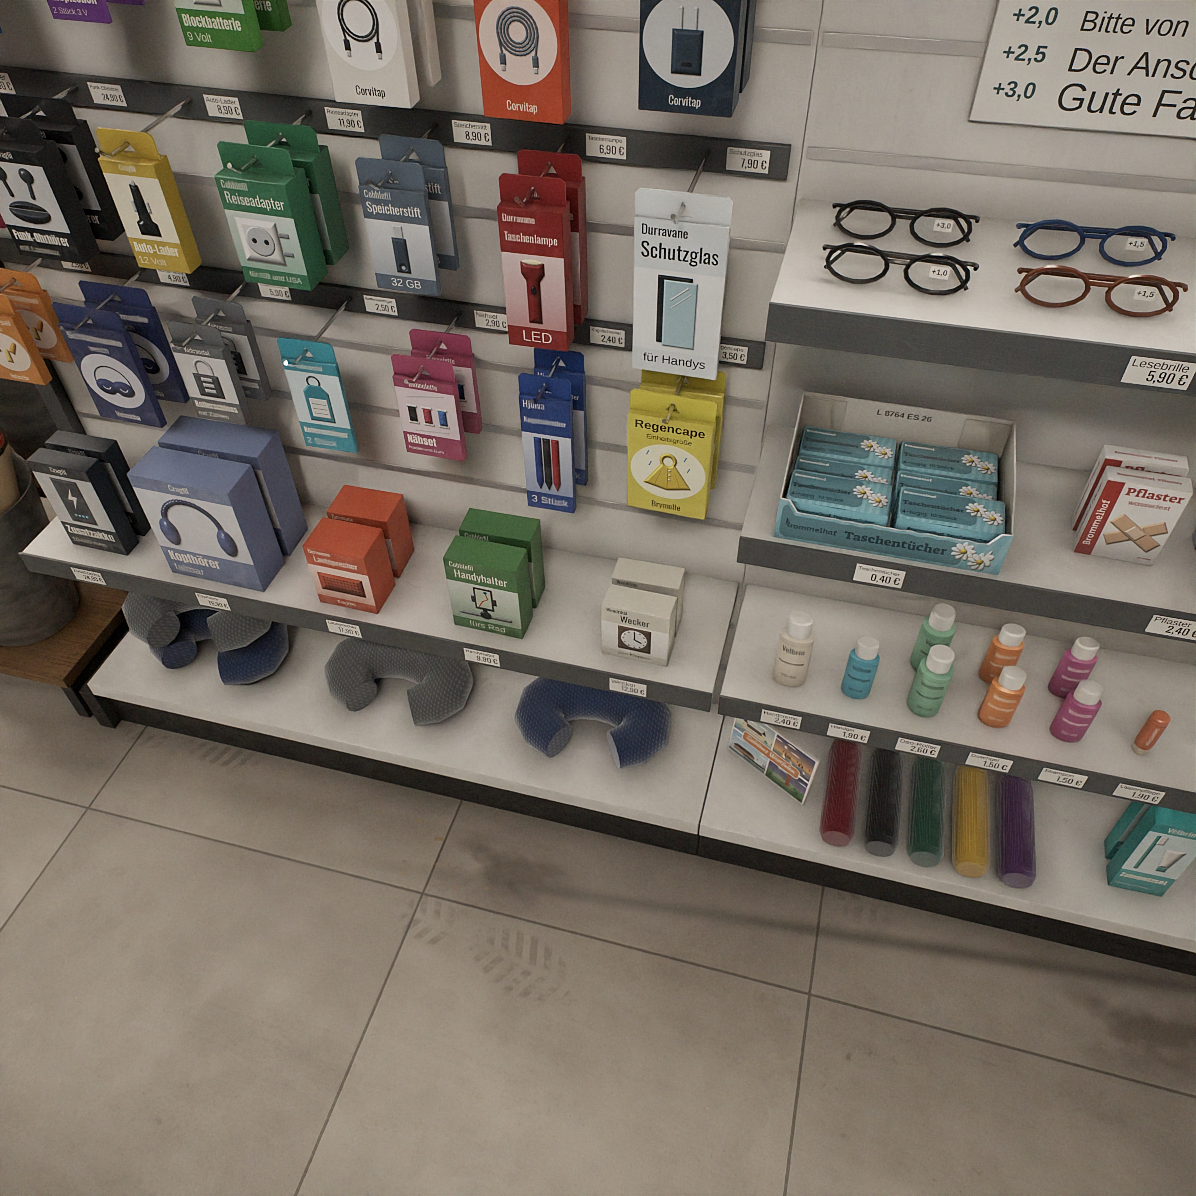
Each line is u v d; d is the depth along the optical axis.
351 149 1.103
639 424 1.095
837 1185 1.275
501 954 1.486
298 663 1.708
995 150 0.929
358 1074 1.375
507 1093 1.355
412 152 1.002
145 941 1.511
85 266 1.317
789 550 1.066
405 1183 1.284
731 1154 1.300
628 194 1.054
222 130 1.130
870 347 0.871
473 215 1.118
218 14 0.894
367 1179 1.288
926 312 0.858
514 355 1.242
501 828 1.631
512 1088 1.359
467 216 1.121
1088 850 1.444
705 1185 1.277
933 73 0.898
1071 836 1.460
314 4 1.000
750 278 1.084
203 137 1.143
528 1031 1.410
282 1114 1.343
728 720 1.611
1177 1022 1.406
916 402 1.138
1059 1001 1.427
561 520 1.427
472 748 1.582
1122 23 0.830
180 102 1.110
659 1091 1.353
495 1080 1.366
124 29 1.076
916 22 0.873
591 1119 1.331
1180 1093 1.343
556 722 1.525
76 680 1.745
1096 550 1.042
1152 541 1.015
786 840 1.462
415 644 1.376
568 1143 1.312
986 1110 1.332
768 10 0.897
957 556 1.028
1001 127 0.914
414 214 0.988
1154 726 1.170
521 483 1.396
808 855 1.461
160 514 1.360
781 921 1.514
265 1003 1.444
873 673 1.236
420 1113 1.340
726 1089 1.354
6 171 1.073
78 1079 1.379
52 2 0.936
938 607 1.239
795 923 1.512
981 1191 1.268
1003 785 1.477
